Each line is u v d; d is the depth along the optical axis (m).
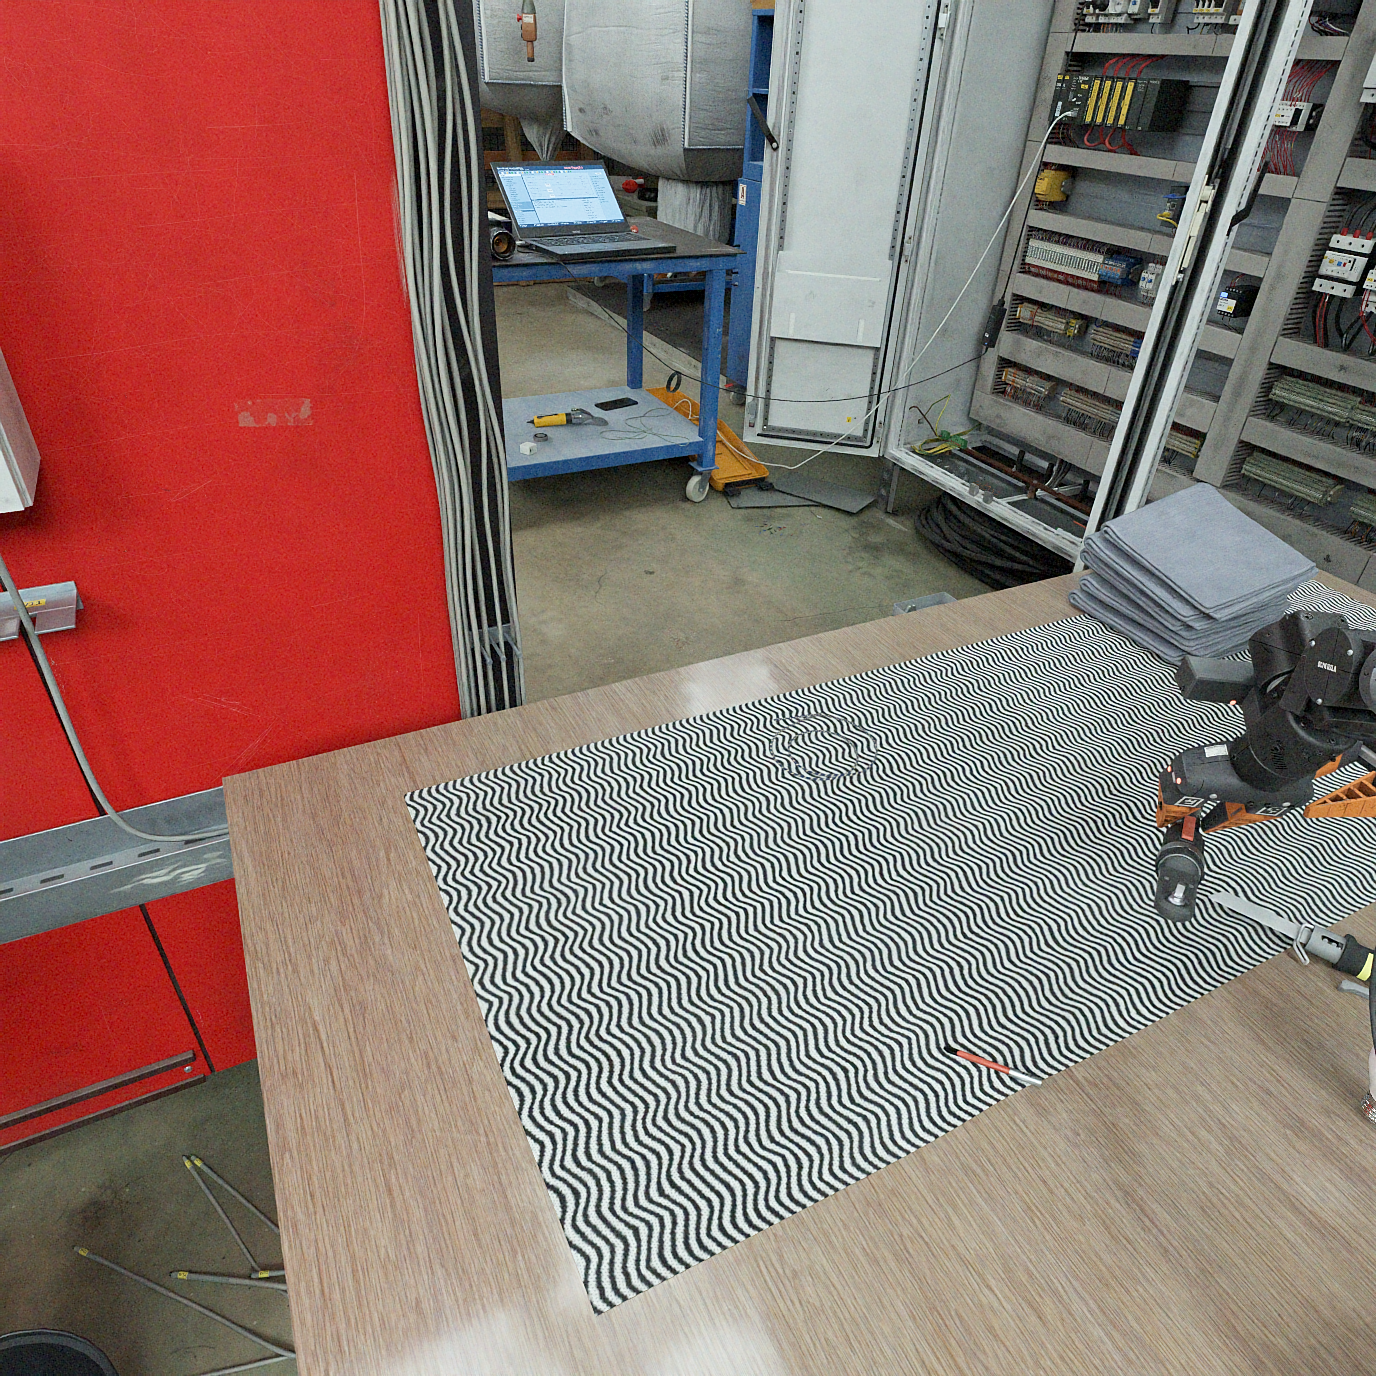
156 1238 1.266
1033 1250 0.610
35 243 0.786
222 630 1.035
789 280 3.026
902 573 3.022
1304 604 1.387
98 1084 1.279
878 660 1.206
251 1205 1.302
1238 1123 0.691
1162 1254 0.611
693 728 1.066
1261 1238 0.622
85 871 1.072
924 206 2.902
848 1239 0.611
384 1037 0.720
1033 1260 0.605
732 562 3.035
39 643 0.898
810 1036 0.736
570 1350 0.552
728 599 2.827
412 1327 0.558
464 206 0.900
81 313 0.826
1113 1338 0.569
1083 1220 0.627
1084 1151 0.668
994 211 3.033
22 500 0.767
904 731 1.079
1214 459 2.577
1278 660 0.714
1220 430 2.542
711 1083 0.699
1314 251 2.317
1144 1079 0.718
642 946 0.803
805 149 2.857
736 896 0.856
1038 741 1.073
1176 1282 0.597
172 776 1.098
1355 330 2.278
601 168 3.080
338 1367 0.539
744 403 4.429
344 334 0.935
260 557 1.012
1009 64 2.783
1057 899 0.870
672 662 2.522
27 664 0.958
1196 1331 0.574
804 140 2.845
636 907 0.839
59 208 0.781
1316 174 2.186
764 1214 0.621
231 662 1.059
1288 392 2.389
